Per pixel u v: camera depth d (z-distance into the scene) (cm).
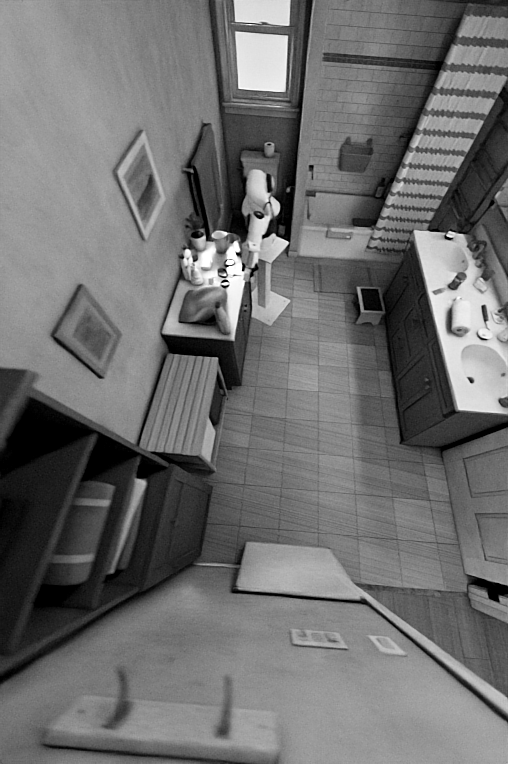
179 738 40.9
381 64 241.9
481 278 200.2
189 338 183.1
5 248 76.2
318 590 131.5
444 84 200.4
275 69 255.8
